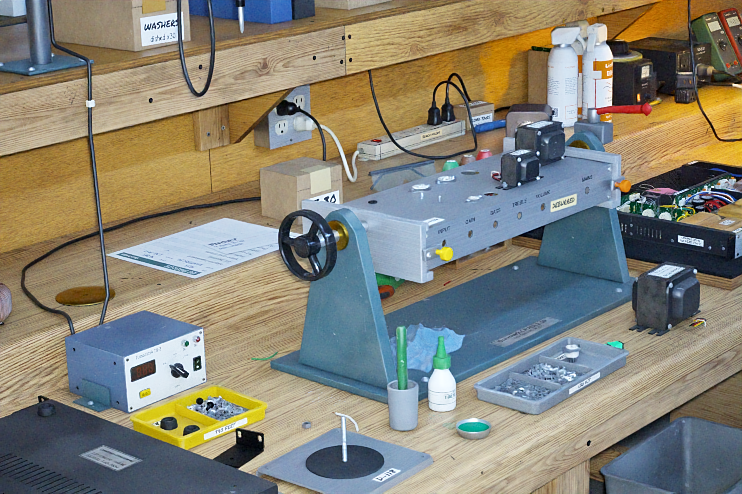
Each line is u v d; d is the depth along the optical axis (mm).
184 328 2279
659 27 4126
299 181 2760
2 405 2235
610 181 2527
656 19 4109
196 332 2272
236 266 2559
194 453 1952
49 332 2286
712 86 3848
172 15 2512
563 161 2565
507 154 2419
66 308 2381
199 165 2981
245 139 3060
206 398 2224
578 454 2284
